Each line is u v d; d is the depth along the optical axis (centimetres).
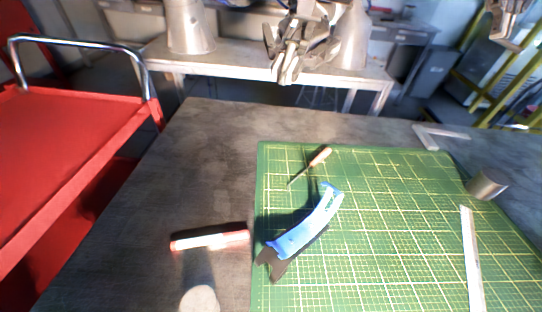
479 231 46.9
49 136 60.8
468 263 41.2
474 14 259.2
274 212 45.2
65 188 47.2
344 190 51.6
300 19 34.1
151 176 49.2
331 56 33.0
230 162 55.0
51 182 50.1
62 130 63.1
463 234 45.8
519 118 200.8
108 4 213.3
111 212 42.0
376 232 44.2
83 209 79.3
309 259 38.9
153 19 276.0
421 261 40.7
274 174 53.1
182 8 90.8
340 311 33.6
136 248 37.6
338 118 75.8
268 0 231.5
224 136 62.3
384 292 36.2
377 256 40.6
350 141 66.6
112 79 245.1
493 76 228.6
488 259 42.4
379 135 70.6
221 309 32.5
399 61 300.0
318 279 36.6
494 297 37.3
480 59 261.6
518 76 144.6
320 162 57.9
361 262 39.4
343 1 28.6
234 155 57.0
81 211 78.7
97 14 270.8
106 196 84.1
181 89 142.4
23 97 73.0
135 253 37.0
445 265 40.6
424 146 68.6
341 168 57.0
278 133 65.9
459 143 71.9
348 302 34.6
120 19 277.5
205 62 96.0
